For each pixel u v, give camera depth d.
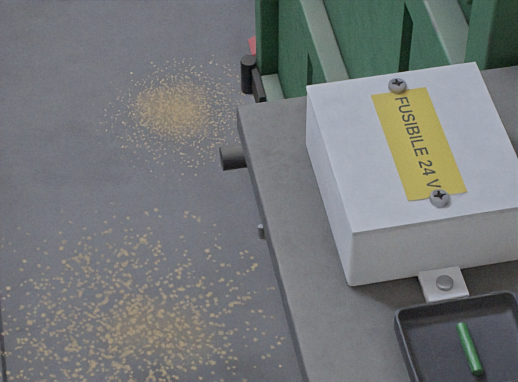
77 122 2.203
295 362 1.895
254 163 0.854
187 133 2.184
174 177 2.123
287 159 0.856
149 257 2.019
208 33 2.339
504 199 0.766
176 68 2.283
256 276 1.994
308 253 0.806
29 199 2.096
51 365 1.895
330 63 1.510
